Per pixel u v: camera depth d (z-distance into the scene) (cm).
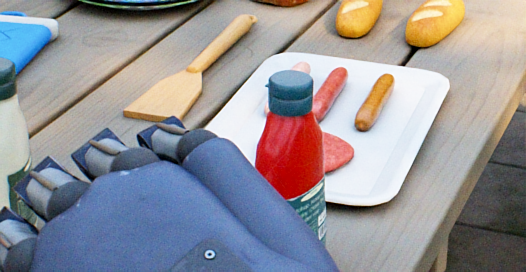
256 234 37.1
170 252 36.0
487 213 269.3
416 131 132.5
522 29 165.5
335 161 124.9
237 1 167.5
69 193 37.4
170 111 133.9
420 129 132.9
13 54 141.2
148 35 154.7
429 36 156.3
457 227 263.0
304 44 155.6
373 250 113.1
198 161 38.1
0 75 102.2
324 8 168.4
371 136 132.8
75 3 163.5
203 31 157.2
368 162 127.4
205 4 166.9
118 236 36.2
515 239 260.2
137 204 36.7
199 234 36.3
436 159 130.1
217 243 36.2
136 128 131.7
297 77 100.3
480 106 142.7
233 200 37.6
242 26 155.1
